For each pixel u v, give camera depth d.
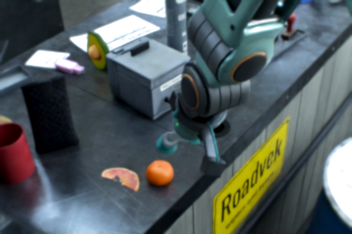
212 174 0.581
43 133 0.931
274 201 1.337
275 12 0.455
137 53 1.058
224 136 0.994
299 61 1.224
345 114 1.790
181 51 1.228
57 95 0.899
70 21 3.759
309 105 1.326
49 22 3.285
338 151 1.296
